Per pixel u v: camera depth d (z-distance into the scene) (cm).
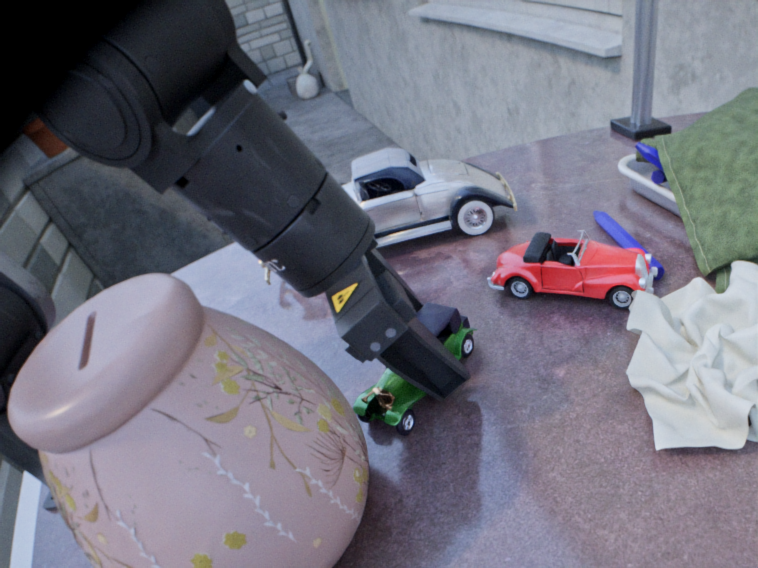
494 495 26.6
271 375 17.1
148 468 13.7
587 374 31.0
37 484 28.5
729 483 26.9
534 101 118.8
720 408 26.0
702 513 26.0
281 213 17.4
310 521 19.0
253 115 14.4
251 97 14.2
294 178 16.9
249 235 17.6
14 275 18.3
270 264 19.6
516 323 33.7
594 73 92.8
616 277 32.0
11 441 22.0
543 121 121.2
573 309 34.4
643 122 51.7
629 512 26.0
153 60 10.4
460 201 36.4
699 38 66.3
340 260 20.5
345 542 22.2
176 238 165.2
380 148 259.7
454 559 24.8
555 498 26.5
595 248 32.5
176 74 11.5
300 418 18.0
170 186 14.5
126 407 12.5
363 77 250.3
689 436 27.8
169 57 10.9
